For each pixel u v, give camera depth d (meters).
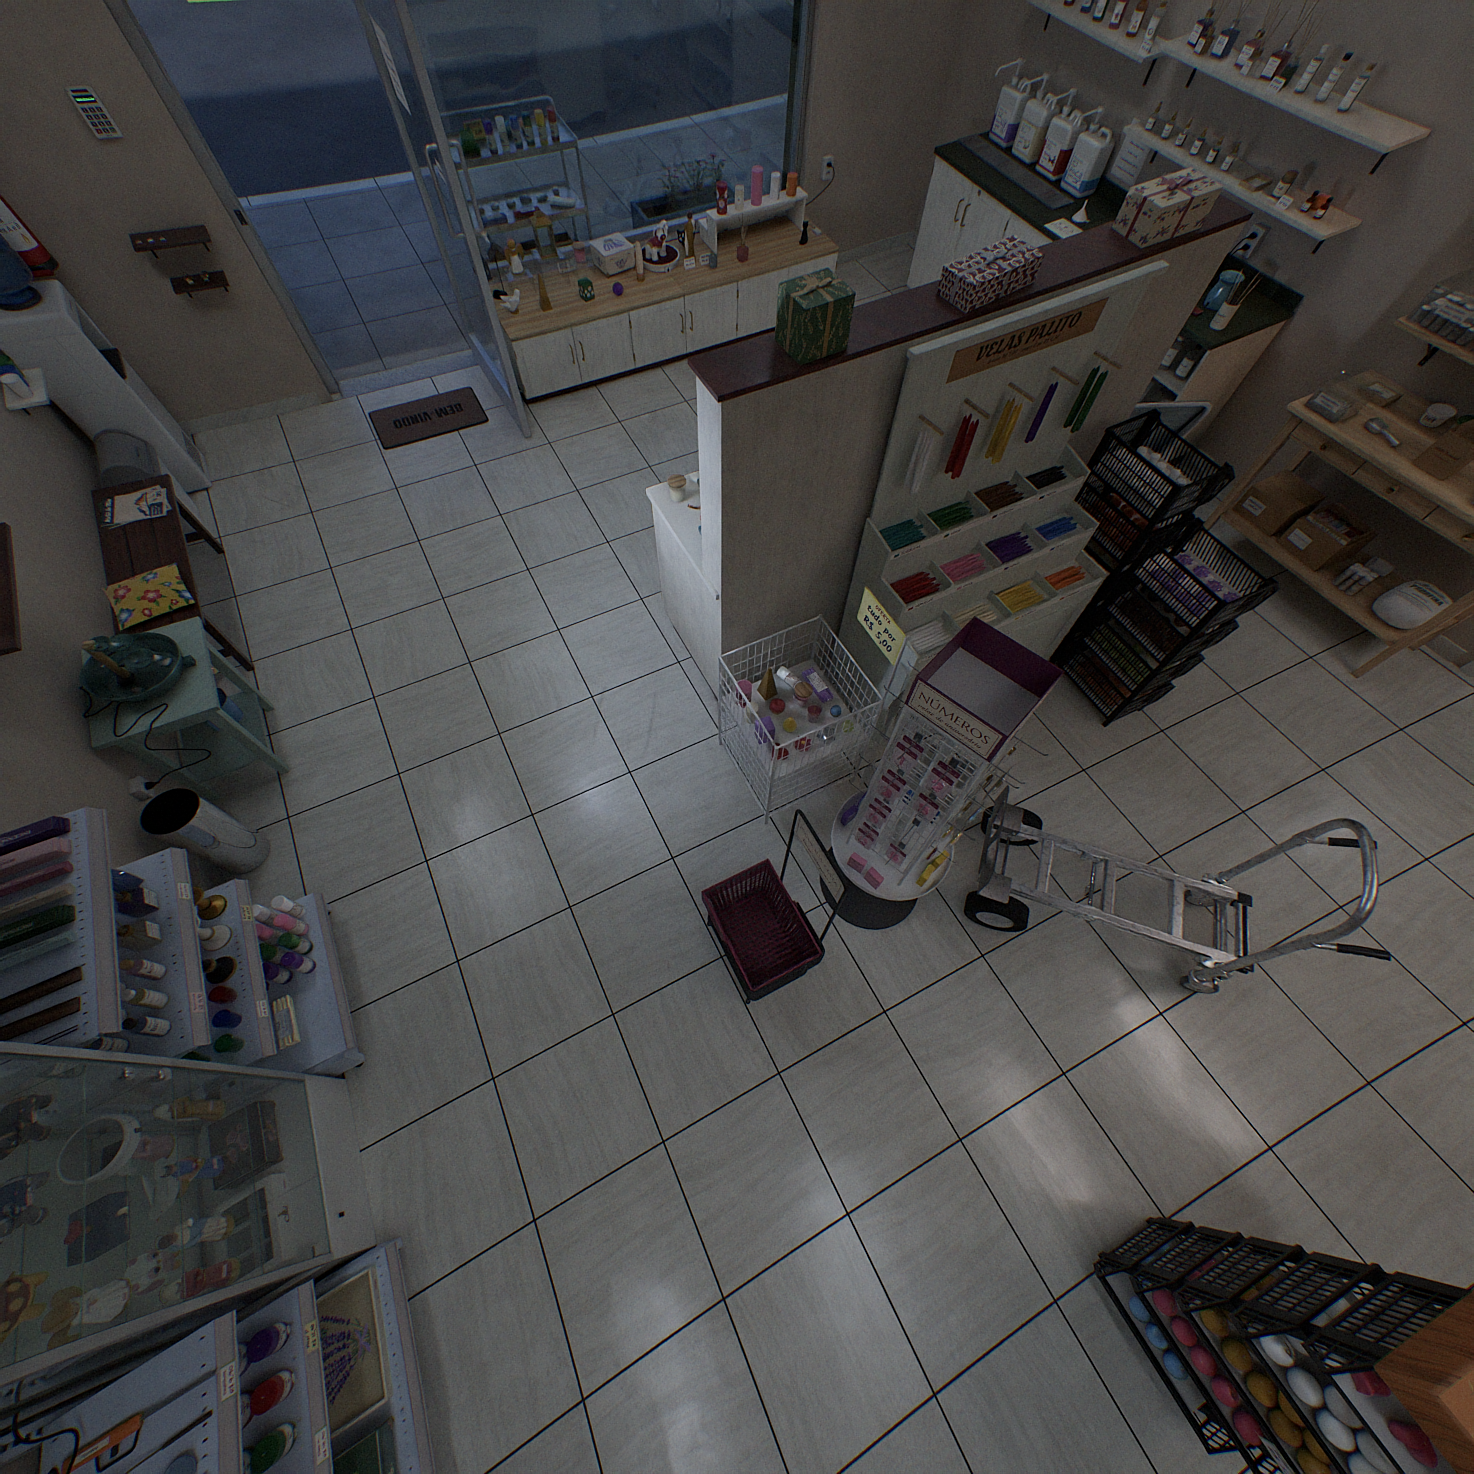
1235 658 3.791
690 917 3.058
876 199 5.453
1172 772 3.444
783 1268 2.465
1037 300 2.344
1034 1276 2.471
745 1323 2.395
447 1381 2.329
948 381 2.354
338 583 3.985
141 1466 1.616
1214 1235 2.212
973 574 2.941
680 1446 2.261
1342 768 3.468
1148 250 2.423
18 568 2.879
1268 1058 2.824
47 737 2.573
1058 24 4.313
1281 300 3.782
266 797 3.324
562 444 4.607
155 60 3.486
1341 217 3.471
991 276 2.208
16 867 1.892
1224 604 2.742
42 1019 1.727
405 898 3.088
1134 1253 2.364
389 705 3.585
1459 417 3.312
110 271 3.874
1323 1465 1.854
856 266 5.699
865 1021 2.857
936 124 5.249
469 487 4.392
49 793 2.458
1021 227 4.357
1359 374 3.573
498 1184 2.574
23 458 3.308
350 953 2.971
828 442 2.397
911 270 5.286
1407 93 3.226
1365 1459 1.696
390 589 3.969
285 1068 2.559
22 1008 1.745
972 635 1.873
